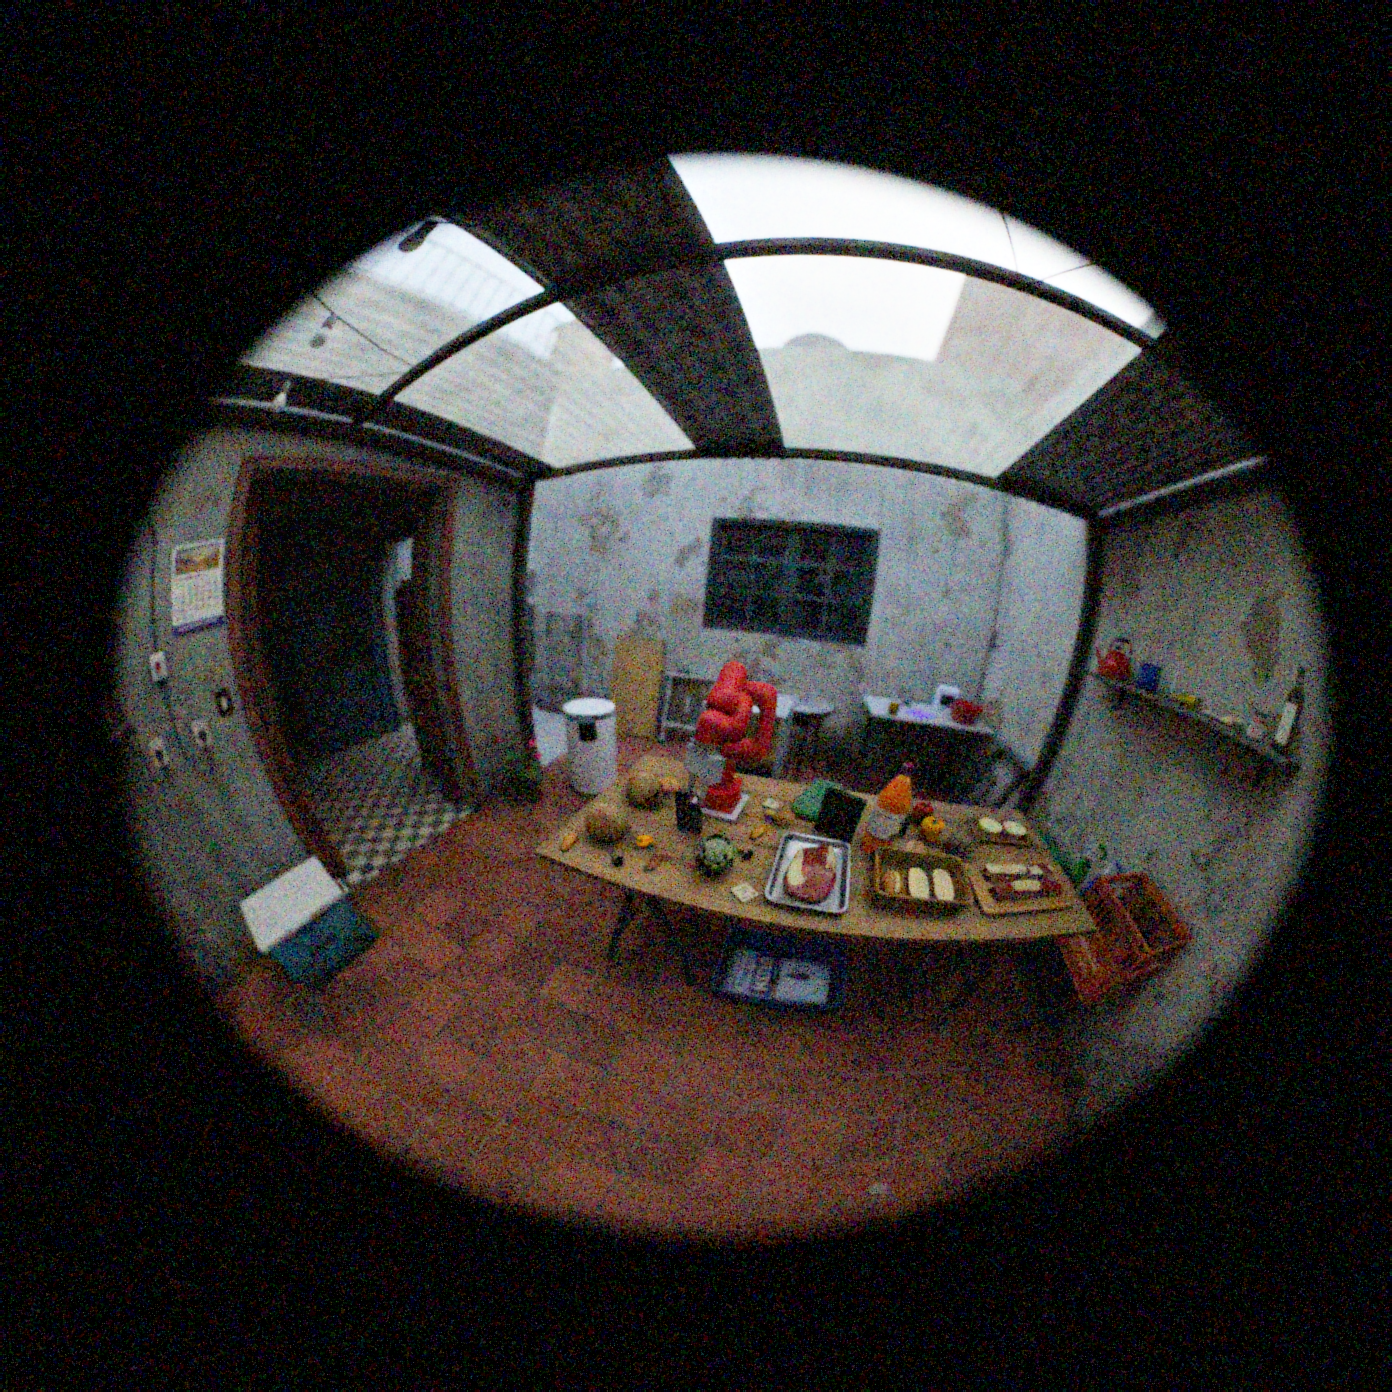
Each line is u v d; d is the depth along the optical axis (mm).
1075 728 1311
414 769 2267
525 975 961
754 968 1112
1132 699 903
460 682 1776
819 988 991
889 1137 310
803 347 1926
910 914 722
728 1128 432
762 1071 673
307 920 528
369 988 584
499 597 1930
